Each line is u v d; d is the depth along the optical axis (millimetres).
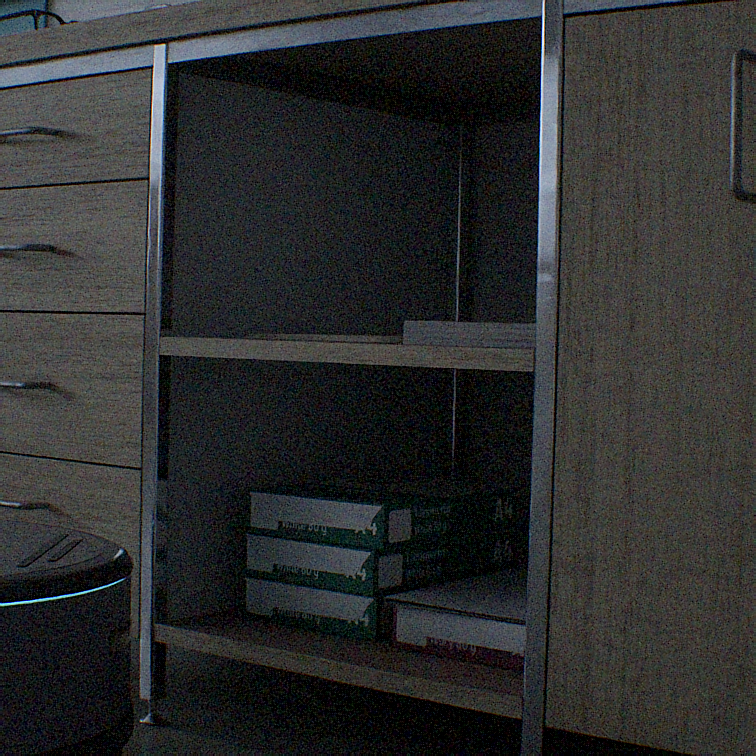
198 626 1838
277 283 2042
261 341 1736
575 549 1479
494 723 1914
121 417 1884
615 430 1452
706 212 1391
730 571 1375
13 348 2018
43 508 1968
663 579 1418
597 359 1464
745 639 1365
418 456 2302
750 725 1361
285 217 2050
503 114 2281
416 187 2276
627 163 1443
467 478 2371
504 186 2328
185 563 1923
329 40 1674
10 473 2023
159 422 1846
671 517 1414
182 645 1818
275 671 2178
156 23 1827
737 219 1372
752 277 1363
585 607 1471
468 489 1962
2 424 2034
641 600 1433
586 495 1471
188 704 1967
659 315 1422
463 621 1685
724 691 1378
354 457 2182
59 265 1959
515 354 1523
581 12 1475
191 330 1919
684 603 1404
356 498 1825
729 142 1376
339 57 1929
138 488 1865
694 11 1397
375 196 2200
